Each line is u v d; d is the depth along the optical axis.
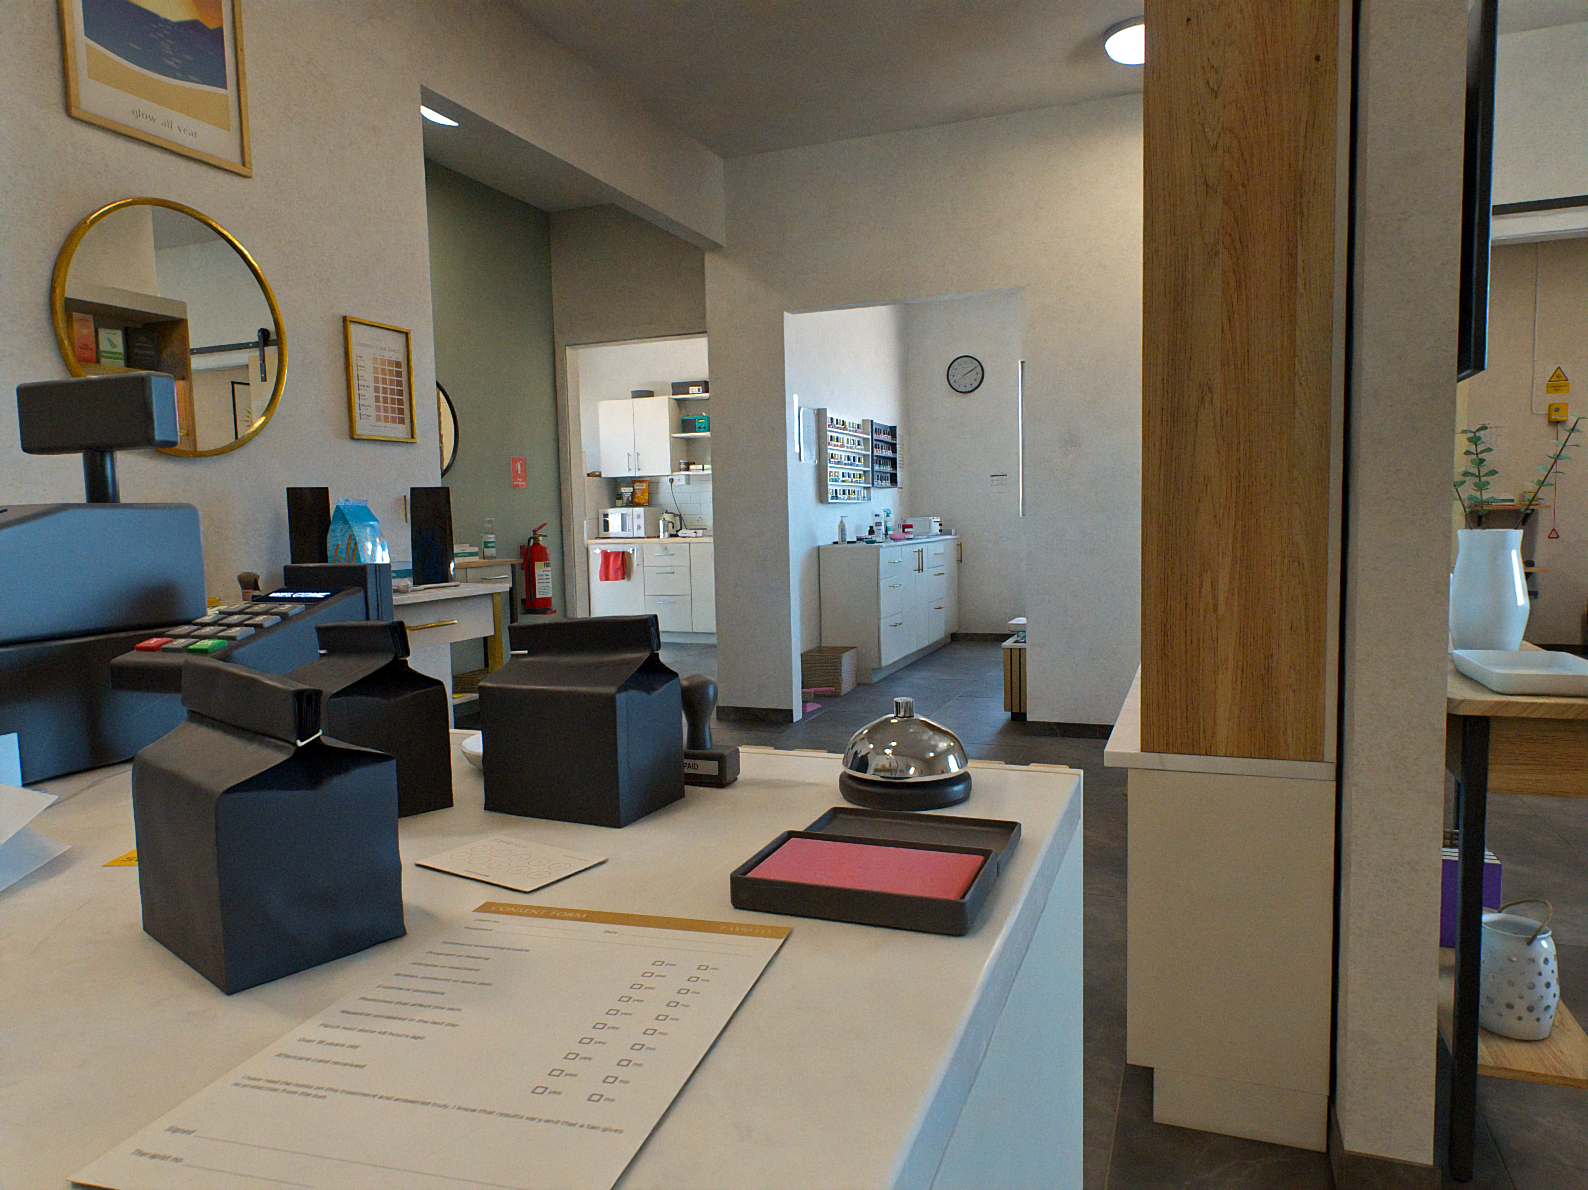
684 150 4.914
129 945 0.452
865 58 4.165
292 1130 0.307
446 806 0.657
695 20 3.813
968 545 8.578
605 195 4.438
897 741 0.634
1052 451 4.849
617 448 9.313
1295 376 1.652
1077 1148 0.706
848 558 6.582
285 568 0.837
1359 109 1.584
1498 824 3.466
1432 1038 1.576
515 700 0.628
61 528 0.769
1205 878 1.769
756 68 4.234
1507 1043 1.690
